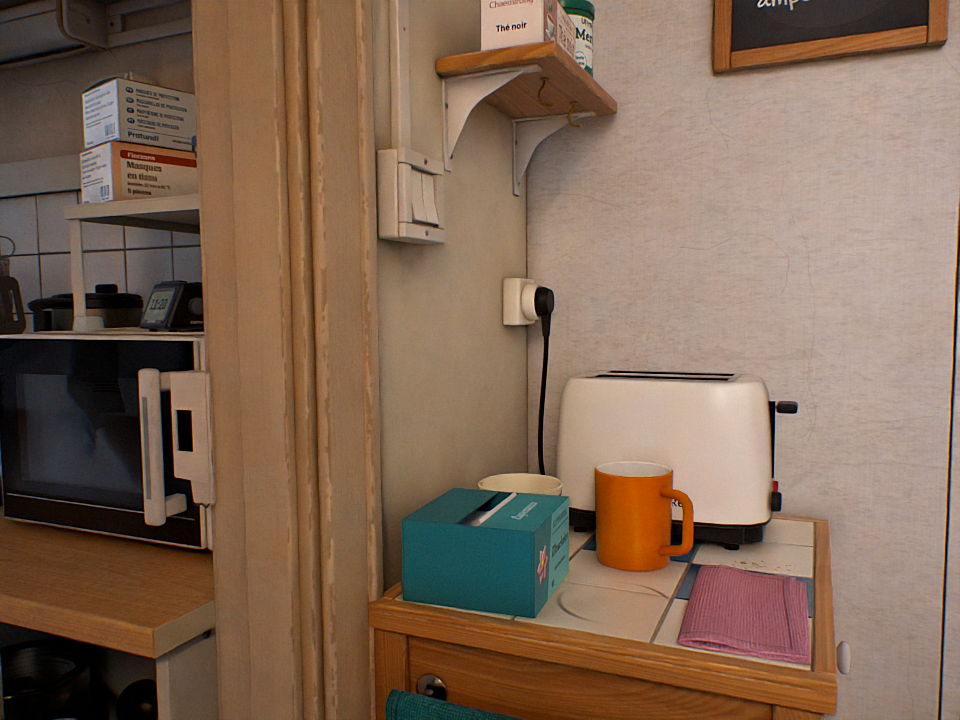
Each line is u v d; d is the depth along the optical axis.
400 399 0.763
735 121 0.952
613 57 1.008
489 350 0.967
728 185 0.962
